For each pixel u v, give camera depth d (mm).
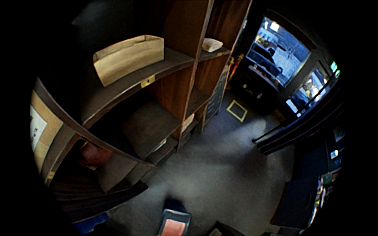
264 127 1862
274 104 1796
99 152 295
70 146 76
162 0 129
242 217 847
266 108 1902
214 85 622
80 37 102
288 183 1075
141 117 539
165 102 546
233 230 581
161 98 549
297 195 617
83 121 97
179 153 1318
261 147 1433
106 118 313
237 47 1606
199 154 1355
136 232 546
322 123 388
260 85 1879
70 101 75
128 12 185
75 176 156
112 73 135
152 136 494
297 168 1225
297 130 780
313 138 1097
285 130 945
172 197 980
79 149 214
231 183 1172
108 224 455
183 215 580
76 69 132
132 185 607
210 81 622
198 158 1322
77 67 144
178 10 146
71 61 93
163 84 438
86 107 110
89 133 112
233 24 279
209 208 945
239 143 1547
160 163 1096
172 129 536
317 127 470
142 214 756
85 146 237
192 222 804
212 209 938
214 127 1634
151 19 205
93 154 267
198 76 661
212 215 884
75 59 128
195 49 218
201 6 115
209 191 1085
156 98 601
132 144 449
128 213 704
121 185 489
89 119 103
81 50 147
